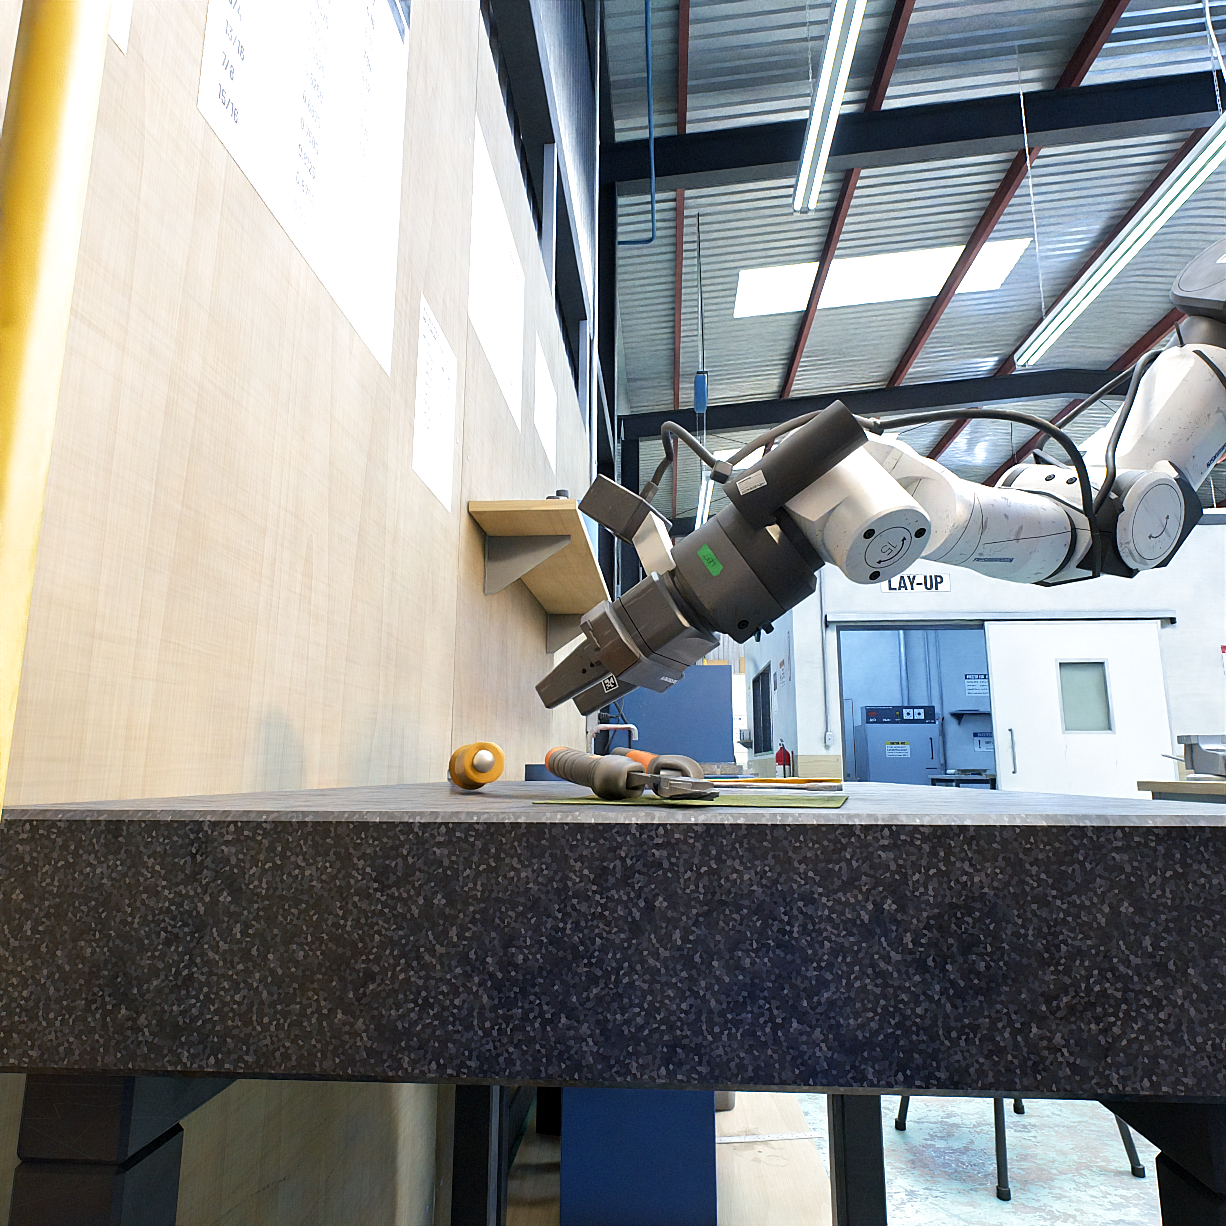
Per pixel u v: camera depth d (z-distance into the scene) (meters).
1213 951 0.319
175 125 0.626
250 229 0.738
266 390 0.764
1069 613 7.138
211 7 0.676
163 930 0.345
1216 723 6.971
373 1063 0.330
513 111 2.853
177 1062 0.335
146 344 0.588
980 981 0.322
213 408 0.674
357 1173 0.965
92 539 0.531
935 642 11.789
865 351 10.766
